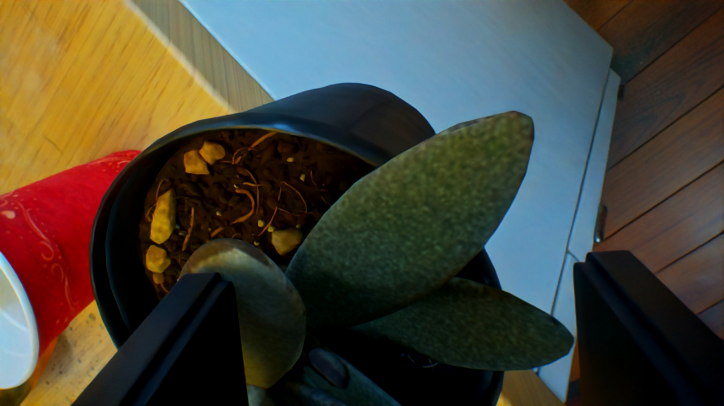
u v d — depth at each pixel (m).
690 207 0.946
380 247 0.096
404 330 0.118
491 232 0.086
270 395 0.120
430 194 0.087
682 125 0.919
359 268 0.101
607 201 0.997
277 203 0.138
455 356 0.112
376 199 0.091
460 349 0.110
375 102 0.158
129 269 0.155
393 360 0.147
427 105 0.443
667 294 0.075
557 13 0.864
